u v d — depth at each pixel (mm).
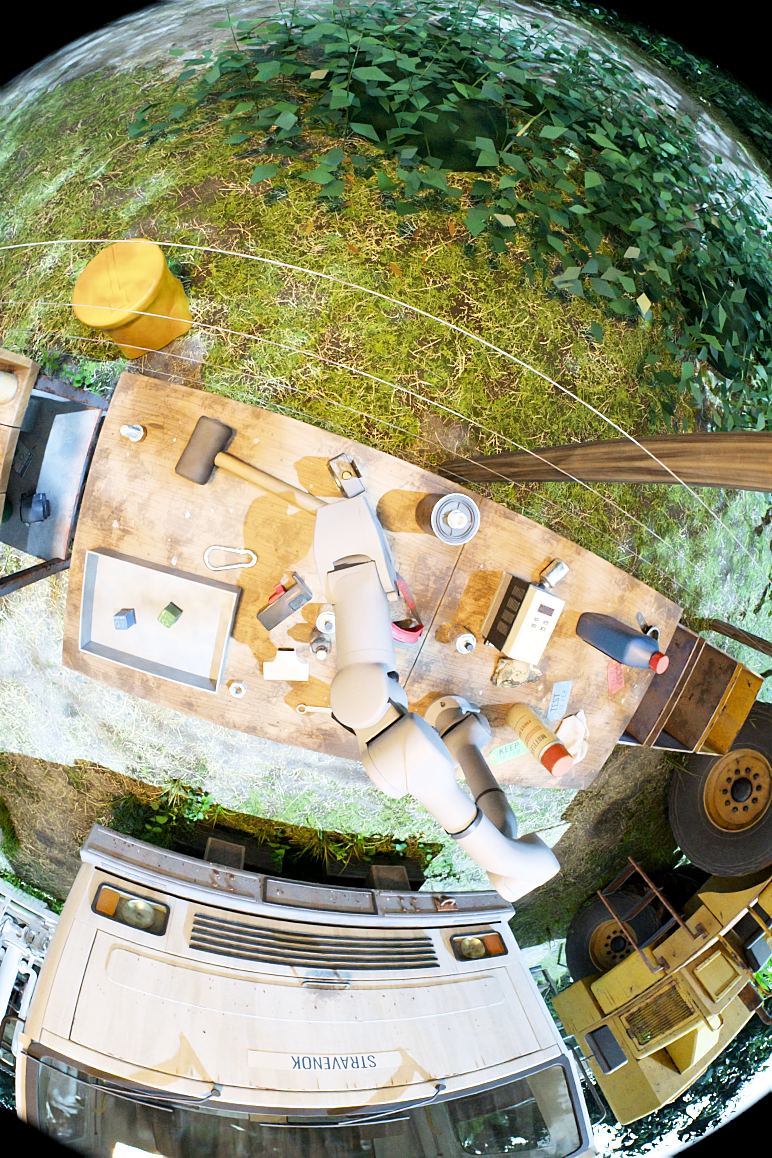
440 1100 516
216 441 560
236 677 727
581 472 676
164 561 647
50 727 1532
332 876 1810
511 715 830
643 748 2236
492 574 752
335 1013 886
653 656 615
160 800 1739
